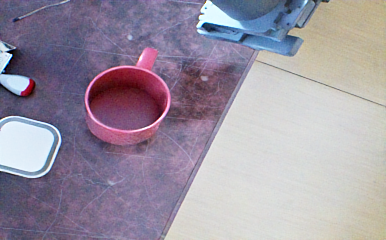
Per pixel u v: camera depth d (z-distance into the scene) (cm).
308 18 69.6
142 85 85.6
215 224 174.3
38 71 85.9
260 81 182.2
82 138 86.0
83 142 86.0
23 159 83.0
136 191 86.6
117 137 81.1
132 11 89.7
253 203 177.2
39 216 83.5
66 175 84.9
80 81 86.9
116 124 86.8
